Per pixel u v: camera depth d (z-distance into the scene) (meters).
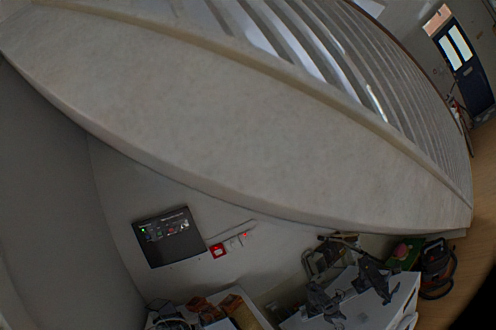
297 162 0.225
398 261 0.668
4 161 0.262
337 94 0.260
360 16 0.539
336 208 0.205
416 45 2.202
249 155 0.218
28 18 0.249
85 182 0.805
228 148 0.217
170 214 0.887
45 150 0.527
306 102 0.269
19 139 0.369
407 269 0.507
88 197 0.769
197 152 0.209
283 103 0.260
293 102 0.264
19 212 0.251
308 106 0.267
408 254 0.638
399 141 0.258
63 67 0.218
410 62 0.523
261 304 0.749
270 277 0.857
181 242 0.828
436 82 1.940
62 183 0.579
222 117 0.233
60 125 0.717
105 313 0.312
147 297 0.673
